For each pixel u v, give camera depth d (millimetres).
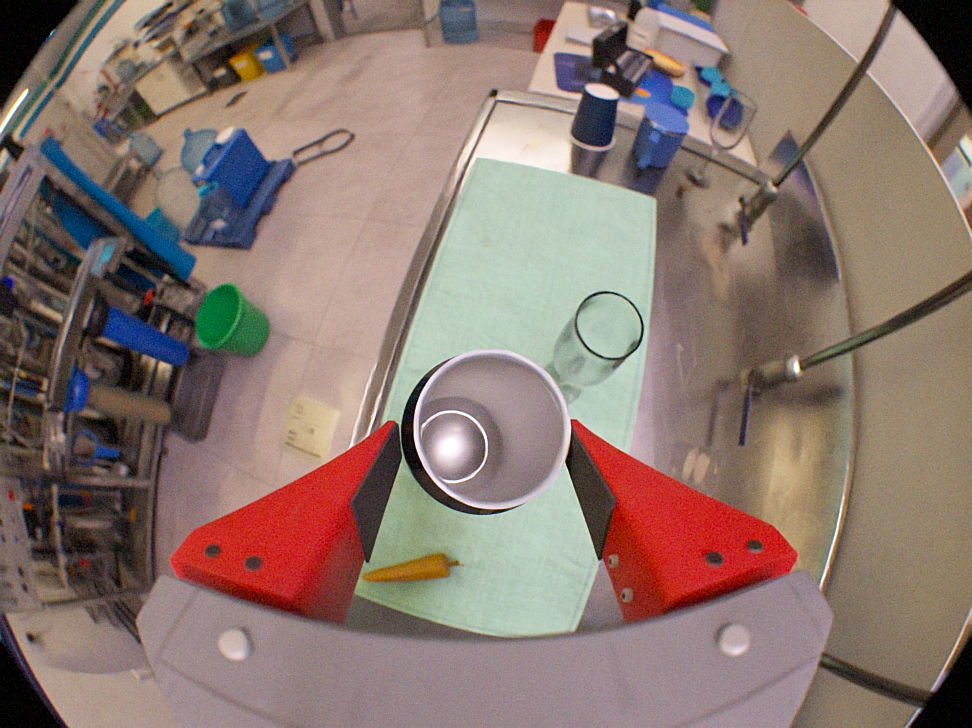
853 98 180
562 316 474
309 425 1263
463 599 398
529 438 188
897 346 206
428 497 429
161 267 1069
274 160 1501
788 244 444
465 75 1709
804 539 292
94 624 538
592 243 499
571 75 622
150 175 1794
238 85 1989
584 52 659
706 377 450
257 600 52
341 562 74
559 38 682
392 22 2039
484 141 553
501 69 1718
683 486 86
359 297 1370
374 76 1764
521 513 421
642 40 614
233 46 1815
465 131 1567
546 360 462
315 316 1361
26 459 531
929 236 121
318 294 1383
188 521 1176
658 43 652
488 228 509
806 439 352
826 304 343
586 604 392
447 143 1549
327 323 1352
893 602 102
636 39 623
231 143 1142
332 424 1262
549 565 405
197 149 1767
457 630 390
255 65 1829
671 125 437
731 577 51
